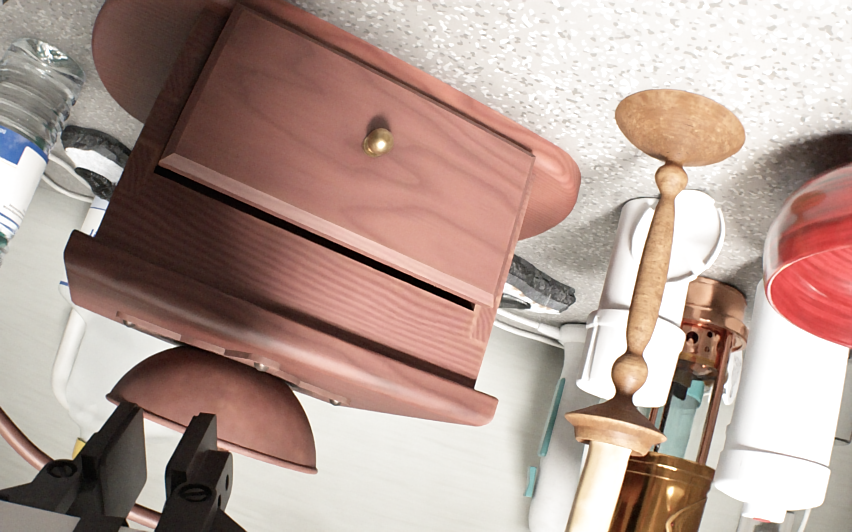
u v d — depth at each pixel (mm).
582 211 428
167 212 285
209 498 184
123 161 570
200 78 278
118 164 567
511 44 291
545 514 619
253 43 286
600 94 305
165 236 284
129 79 397
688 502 421
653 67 273
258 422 330
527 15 268
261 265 301
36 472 740
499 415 765
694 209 354
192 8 303
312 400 768
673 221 292
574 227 455
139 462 224
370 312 320
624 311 359
